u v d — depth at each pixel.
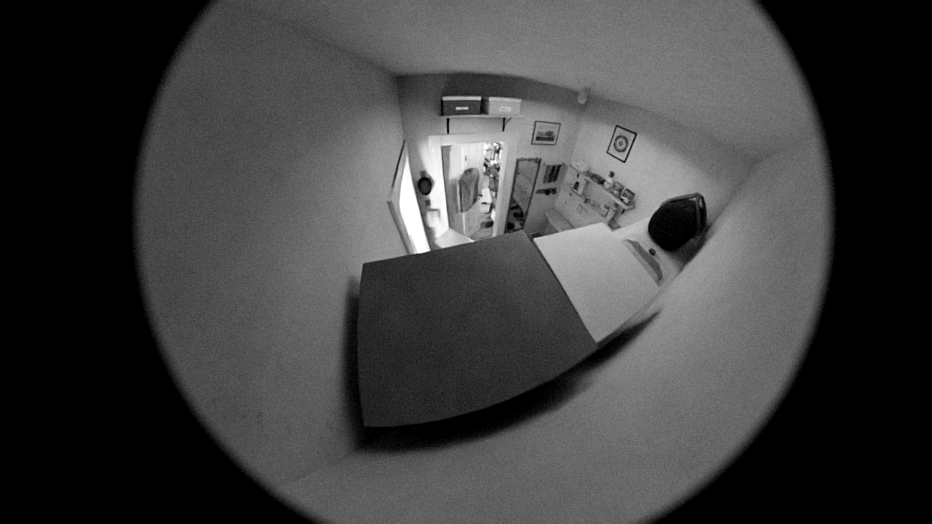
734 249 0.153
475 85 1.439
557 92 1.677
